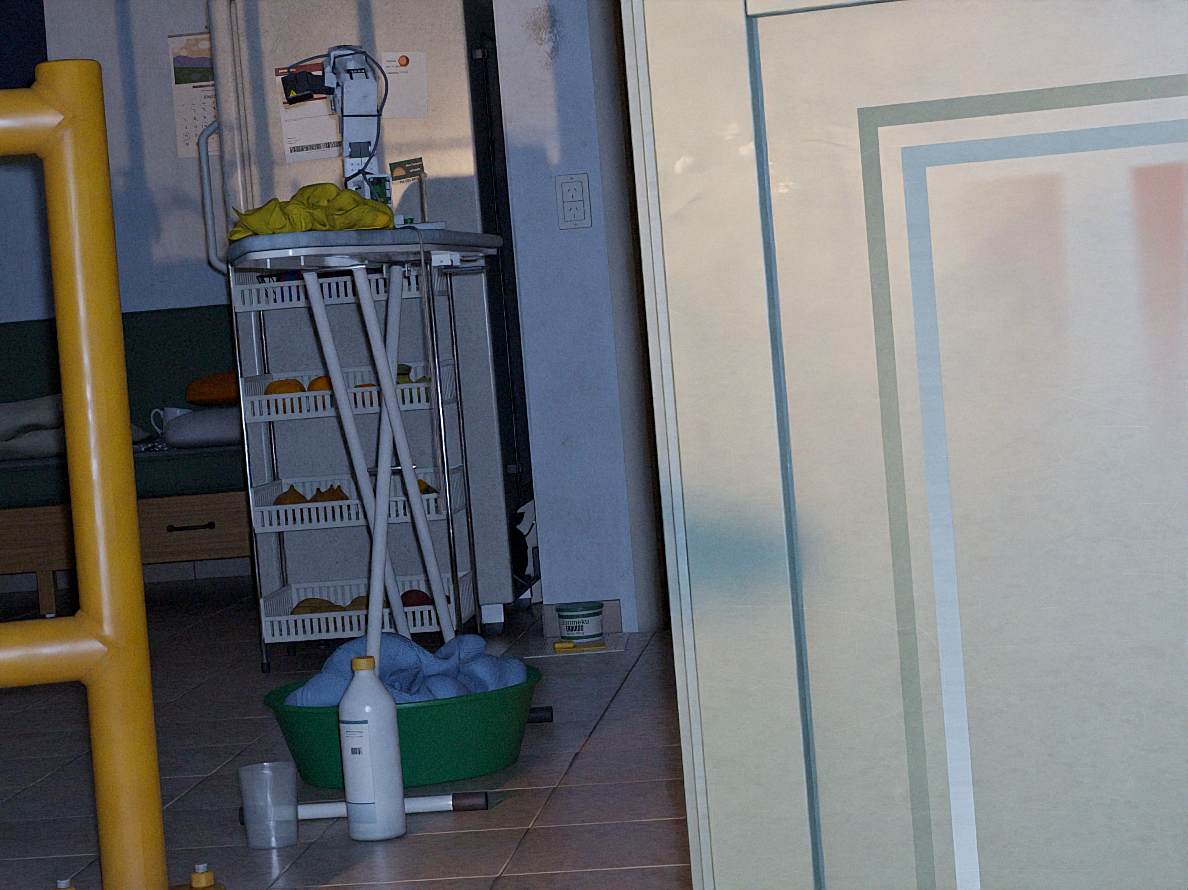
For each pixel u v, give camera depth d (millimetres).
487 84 6288
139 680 3321
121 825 3317
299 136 6041
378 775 3819
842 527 1908
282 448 6088
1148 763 1847
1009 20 1840
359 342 6055
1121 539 1841
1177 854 1845
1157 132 1809
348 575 6090
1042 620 1864
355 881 3565
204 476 7255
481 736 4260
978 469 1871
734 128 1896
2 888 3712
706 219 1908
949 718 1887
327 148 6036
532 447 5968
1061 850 1872
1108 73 1820
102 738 3316
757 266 1898
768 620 1915
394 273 4619
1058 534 1856
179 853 3857
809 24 1888
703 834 2004
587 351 5942
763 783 1926
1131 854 1856
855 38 1878
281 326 6072
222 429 7254
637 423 5932
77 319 3283
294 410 5744
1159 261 1818
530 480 6255
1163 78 1808
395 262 4397
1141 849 1853
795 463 1916
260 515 5765
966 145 1852
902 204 1869
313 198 3990
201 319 7888
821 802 1929
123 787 3314
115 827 3318
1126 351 1831
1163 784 1844
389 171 6025
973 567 1878
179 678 5818
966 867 1893
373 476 6013
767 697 1920
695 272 1914
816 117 1891
